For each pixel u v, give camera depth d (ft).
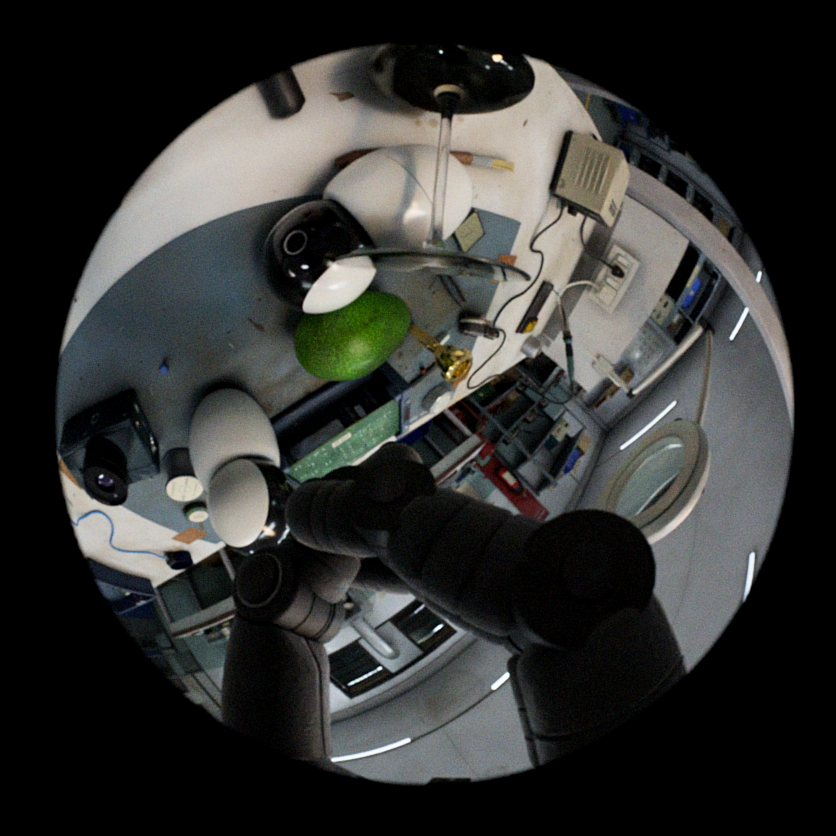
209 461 0.319
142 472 0.238
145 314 0.170
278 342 0.512
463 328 1.045
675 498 0.346
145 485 0.317
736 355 1.727
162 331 0.231
